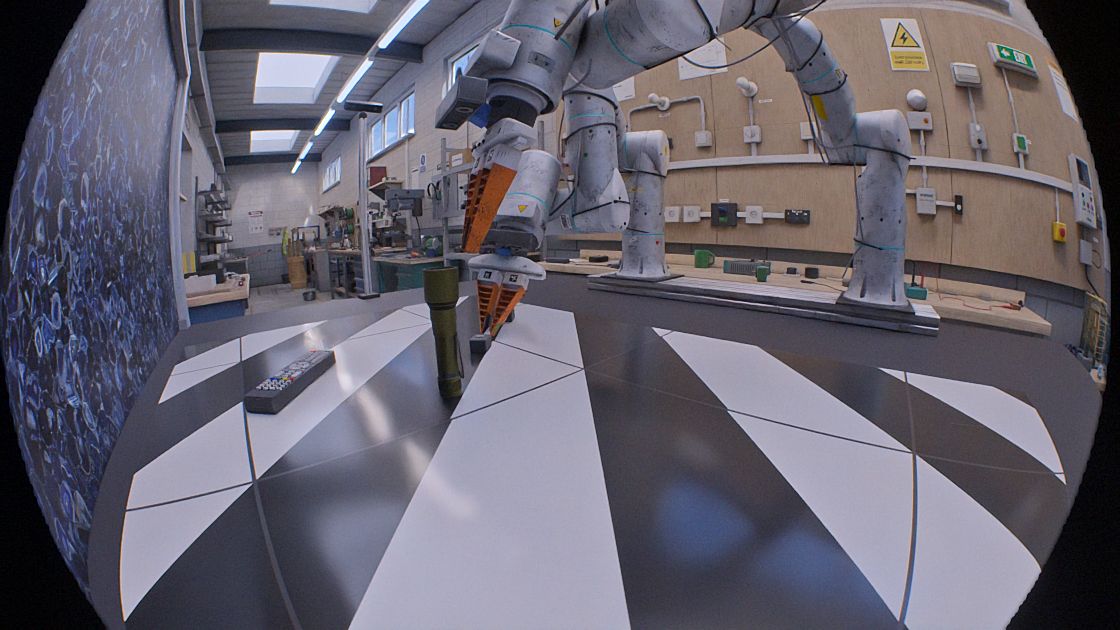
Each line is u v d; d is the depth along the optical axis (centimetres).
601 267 209.3
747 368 49.1
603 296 106.6
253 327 76.3
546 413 39.6
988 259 94.8
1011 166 76.3
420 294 117.3
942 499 17.0
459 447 32.8
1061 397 18.1
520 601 16.8
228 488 22.2
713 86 180.3
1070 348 47.6
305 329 74.5
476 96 34.0
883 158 58.3
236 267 712.5
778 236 171.7
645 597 16.7
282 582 15.2
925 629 8.1
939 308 92.4
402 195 416.5
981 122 83.8
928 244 117.3
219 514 19.0
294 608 13.6
